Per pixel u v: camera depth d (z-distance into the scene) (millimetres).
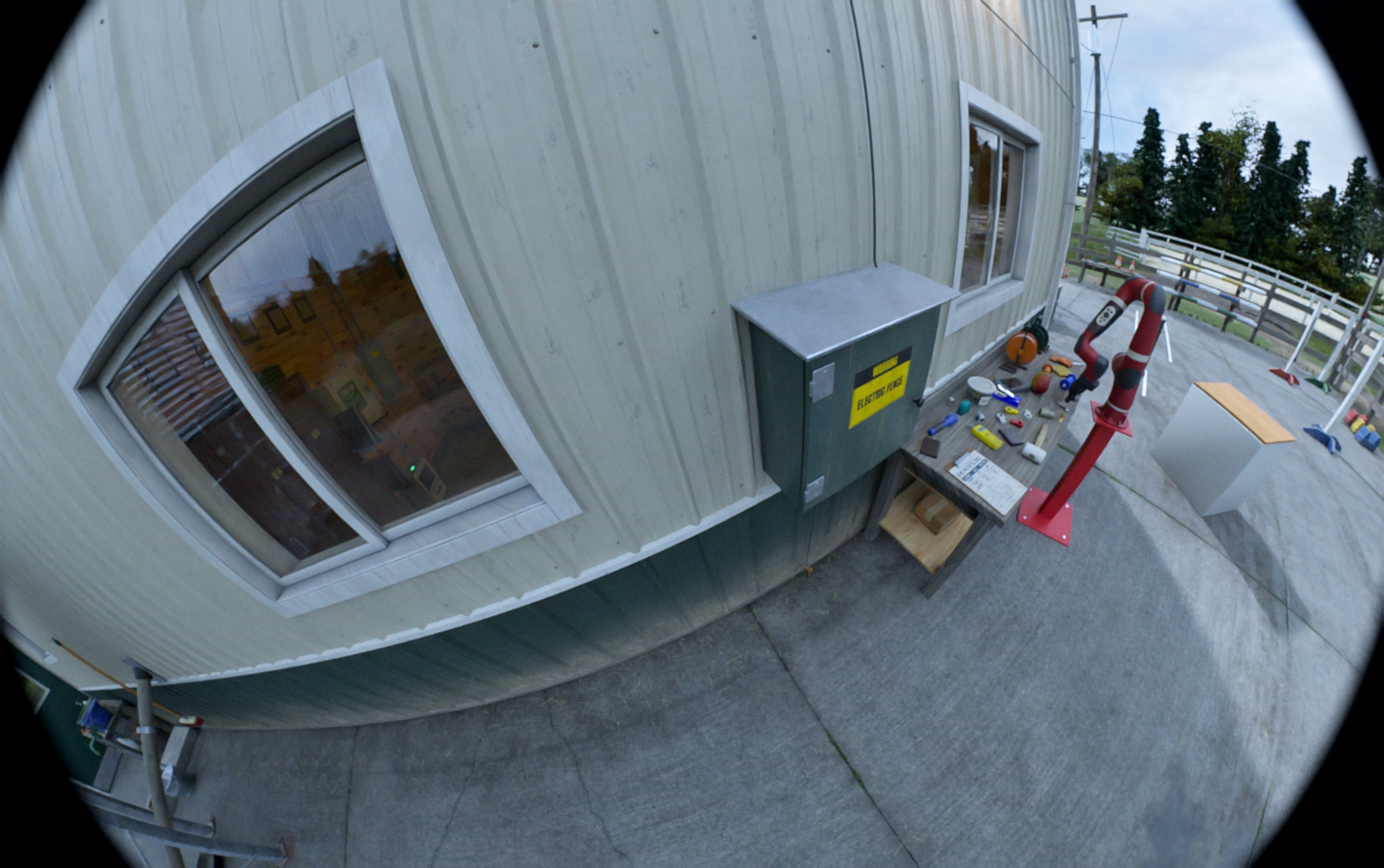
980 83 611
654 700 1208
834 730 933
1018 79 666
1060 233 1522
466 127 344
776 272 709
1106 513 1117
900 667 1069
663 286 625
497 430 594
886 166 678
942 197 809
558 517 762
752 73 459
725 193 577
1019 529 1366
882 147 642
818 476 764
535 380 589
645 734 1067
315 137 219
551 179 445
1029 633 906
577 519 821
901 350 676
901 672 1048
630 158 477
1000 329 1532
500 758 939
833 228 713
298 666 589
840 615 1387
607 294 589
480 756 932
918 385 794
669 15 343
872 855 447
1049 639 827
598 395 681
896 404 780
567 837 644
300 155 227
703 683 1252
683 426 817
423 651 834
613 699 1228
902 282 697
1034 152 958
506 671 1096
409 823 528
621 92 410
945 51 529
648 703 1198
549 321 566
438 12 215
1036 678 729
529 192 443
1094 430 979
